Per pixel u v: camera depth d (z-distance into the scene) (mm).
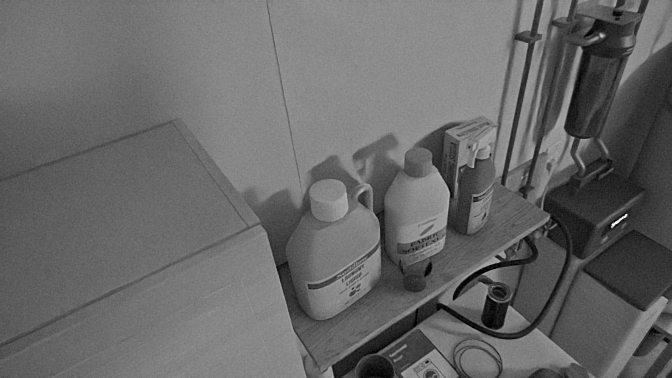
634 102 1676
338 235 768
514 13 1008
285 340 595
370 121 921
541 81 1222
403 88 927
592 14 1125
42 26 526
